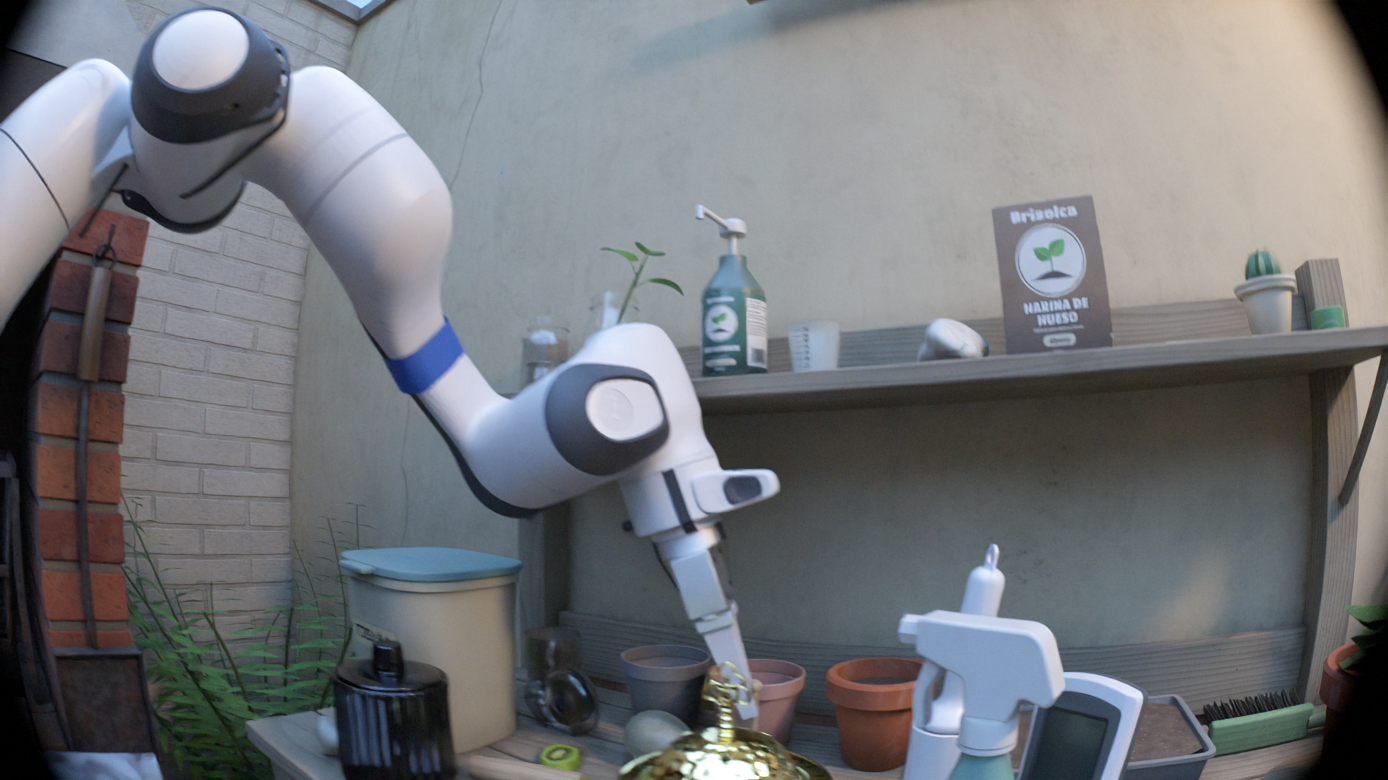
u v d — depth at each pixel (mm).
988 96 746
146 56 277
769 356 815
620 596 921
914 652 674
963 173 756
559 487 511
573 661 770
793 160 876
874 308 796
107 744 425
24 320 787
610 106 1055
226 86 314
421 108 1348
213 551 1220
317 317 1449
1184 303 569
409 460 1192
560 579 938
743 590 831
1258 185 550
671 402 561
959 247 750
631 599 912
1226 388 562
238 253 1341
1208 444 567
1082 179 676
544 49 1166
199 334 1243
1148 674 530
